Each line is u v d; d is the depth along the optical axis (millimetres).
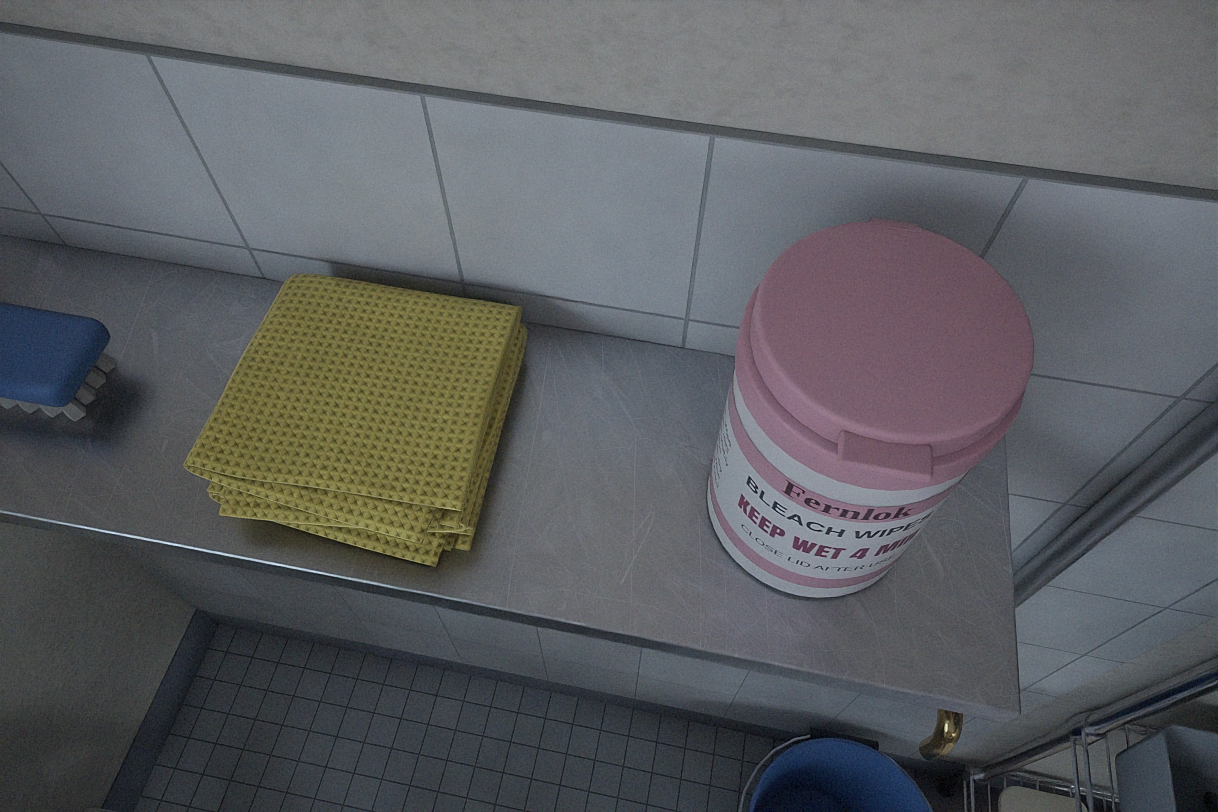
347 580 493
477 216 509
